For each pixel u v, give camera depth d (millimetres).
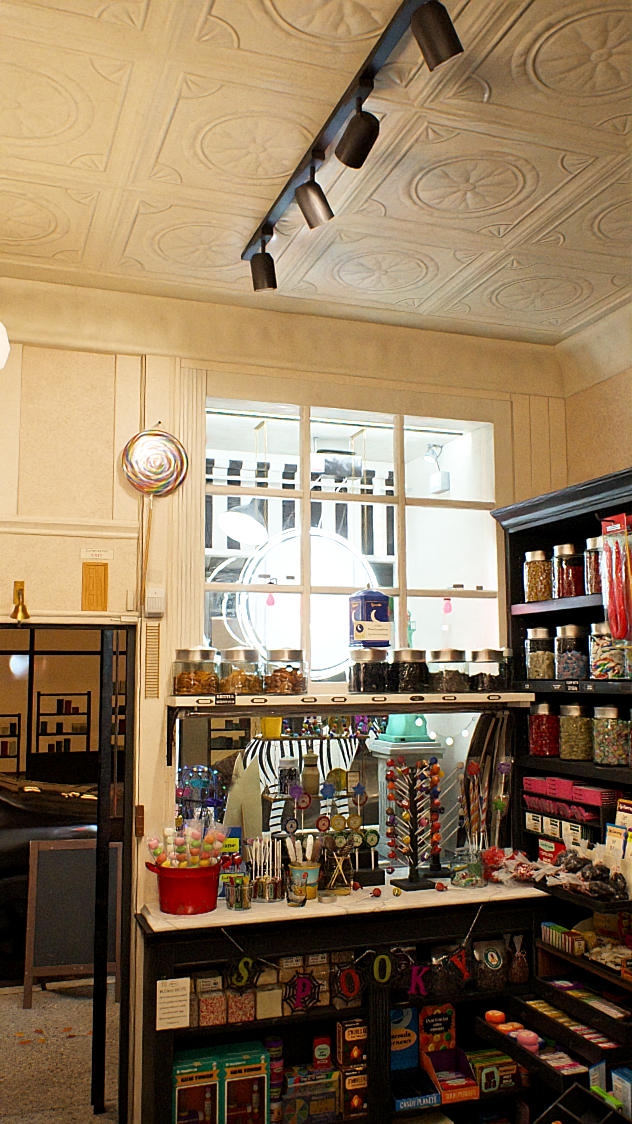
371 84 2162
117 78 2199
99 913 4208
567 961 3549
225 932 3168
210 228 2943
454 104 2306
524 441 4081
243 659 3407
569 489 3448
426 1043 3606
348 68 2170
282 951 3262
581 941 3353
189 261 3176
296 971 3250
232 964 3169
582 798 3447
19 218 2872
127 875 3403
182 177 2642
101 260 3155
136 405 3574
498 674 3931
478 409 4023
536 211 2845
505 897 3519
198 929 3142
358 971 3327
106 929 4210
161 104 2300
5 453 3399
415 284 3372
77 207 2812
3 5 1961
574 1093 2606
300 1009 3235
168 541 3522
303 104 2307
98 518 3496
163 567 3511
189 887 3197
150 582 3489
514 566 3953
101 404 3545
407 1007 3409
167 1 1946
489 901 3499
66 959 5540
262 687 3585
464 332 3843
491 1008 3733
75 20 2007
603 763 3370
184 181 2664
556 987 3355
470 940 3620
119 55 2119
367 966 3343
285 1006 3276
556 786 3605
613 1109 2454
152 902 3370
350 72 2183
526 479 4064
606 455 3883
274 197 2755
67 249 3086
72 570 3446
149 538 3475
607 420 3885
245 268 3239
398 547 3845
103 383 3556
